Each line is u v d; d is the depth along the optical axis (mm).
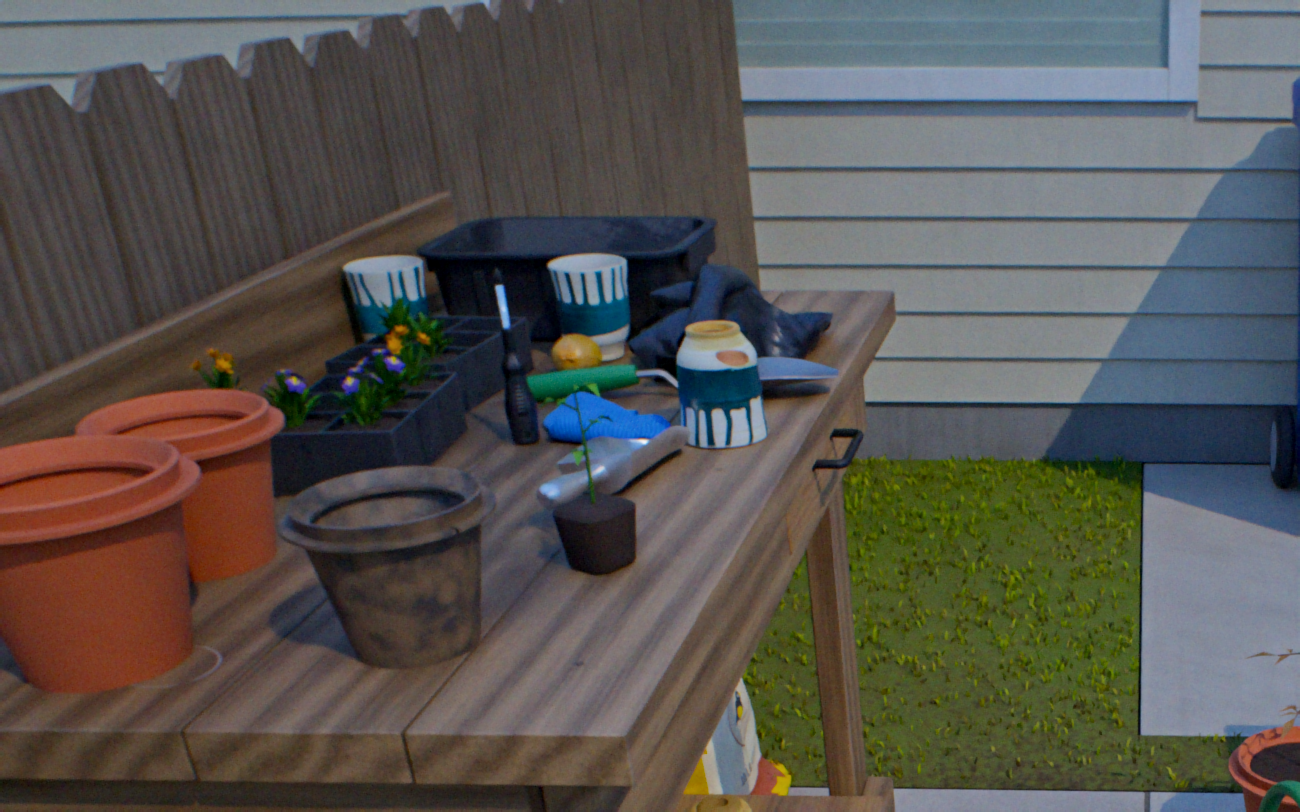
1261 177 3819
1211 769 2760
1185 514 3851
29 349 1335
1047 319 4004
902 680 3060
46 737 994
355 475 1083
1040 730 2880
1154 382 4073
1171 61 3670
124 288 1461
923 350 4044
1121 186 3836
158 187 1508
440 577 1038
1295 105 3505
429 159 2089
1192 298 3963
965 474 4095
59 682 1028
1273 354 4026
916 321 4014
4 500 1049
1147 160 3800
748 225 3795
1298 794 2083
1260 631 3264
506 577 1198
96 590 997
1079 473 4073
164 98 1512
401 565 1017
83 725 995
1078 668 3106
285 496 1359
